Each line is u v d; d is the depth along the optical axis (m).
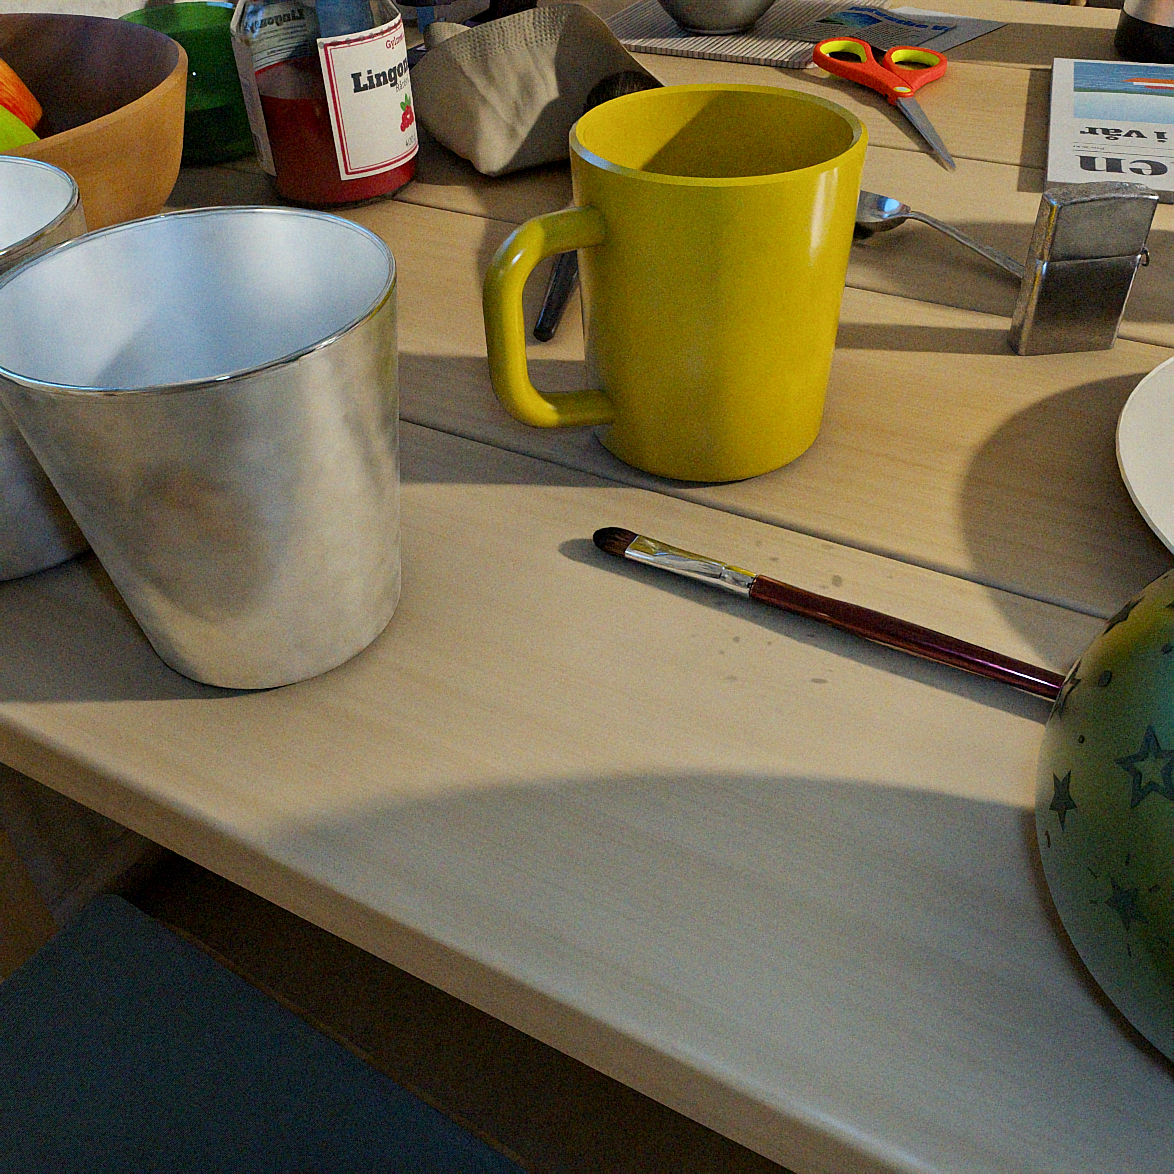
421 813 0.246
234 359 0.293
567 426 0.329
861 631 0.279
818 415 0.341
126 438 0.213
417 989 1.019
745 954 0.217
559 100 0.533
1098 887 0.169
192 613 0.252
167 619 0.257
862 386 0.380
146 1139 0.479
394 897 0.230
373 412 0.242
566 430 0.365
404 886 0.232
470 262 0.468
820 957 0.216
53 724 0.271
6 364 0.241
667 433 0.326
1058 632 0.284
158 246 0.273
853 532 0.319
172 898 1.102
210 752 0.262
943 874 0.230
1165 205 0.490
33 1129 0.484
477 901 0.228
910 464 0.344
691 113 0.337
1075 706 0.181
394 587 0.287
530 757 0.258
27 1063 0.507
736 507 0.330
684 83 0.649
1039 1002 0.208
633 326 0.309
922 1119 0.192
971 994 0.209
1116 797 0.165
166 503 0.228
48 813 0.863
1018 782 0.247
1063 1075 0.197
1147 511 0.292
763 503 0.331
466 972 0.226
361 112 0.490
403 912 0.227
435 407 0.379
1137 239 0.367
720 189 0.274
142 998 0.530
